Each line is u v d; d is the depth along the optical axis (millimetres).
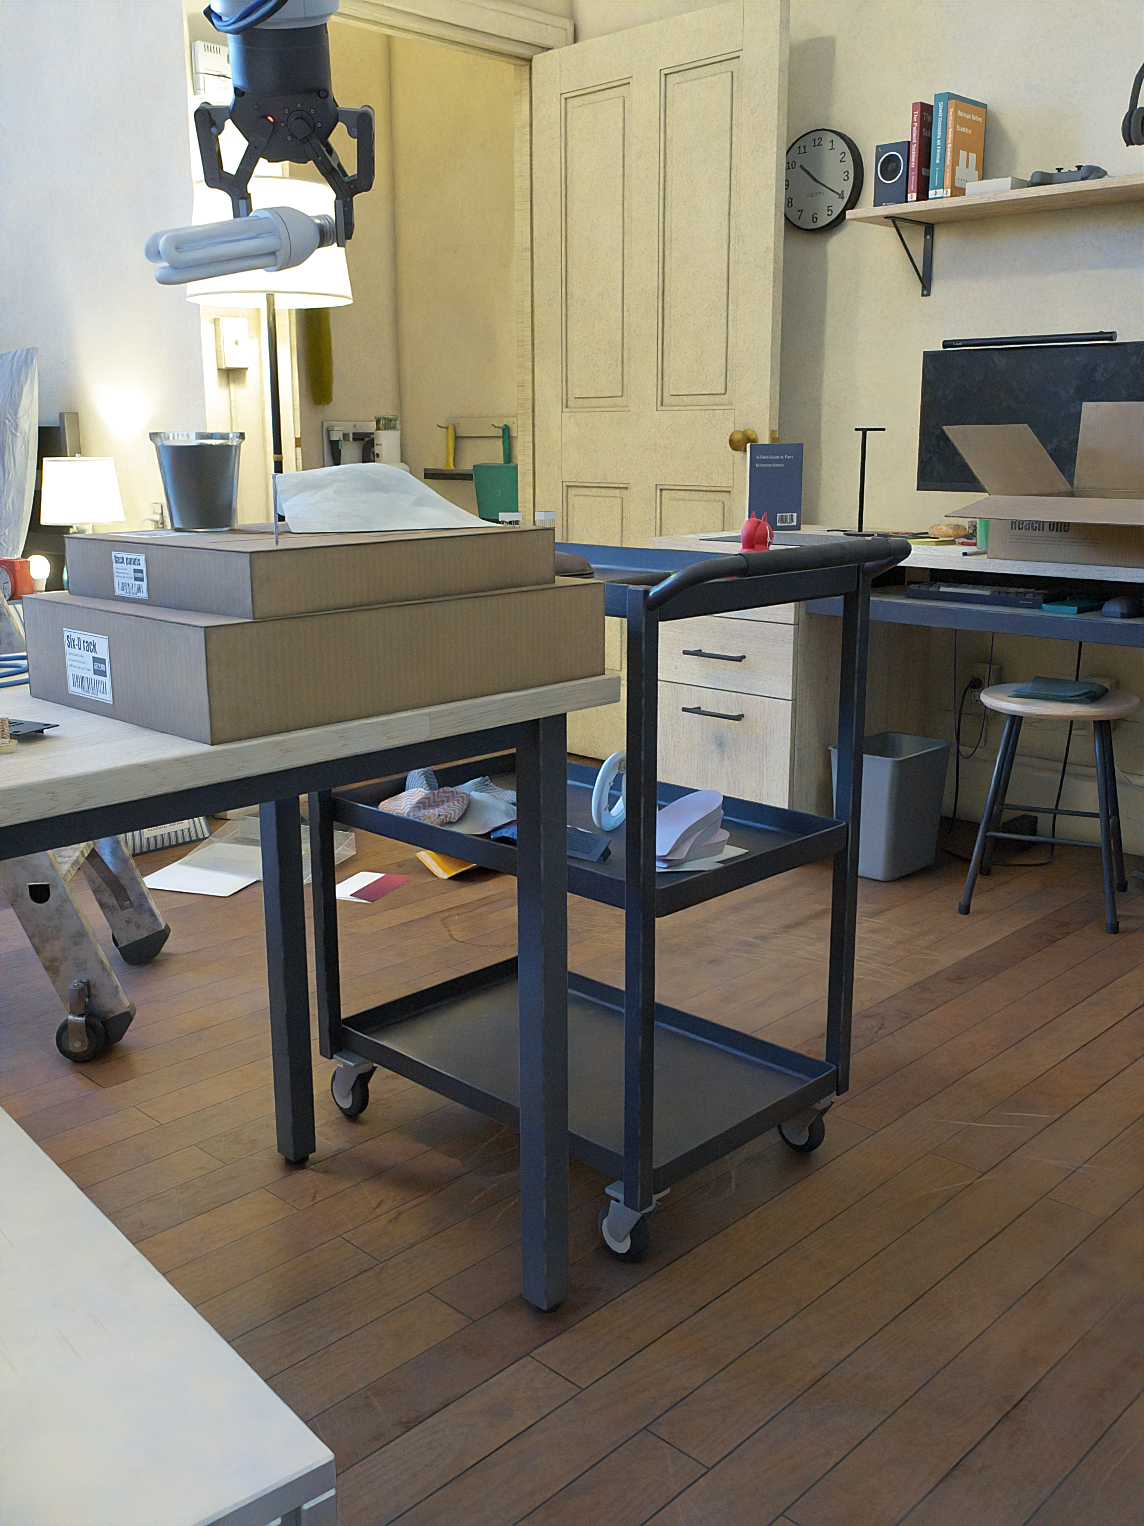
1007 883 3172
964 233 3447
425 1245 1771
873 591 3212
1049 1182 1913
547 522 4341
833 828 1836
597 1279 1699
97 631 1257
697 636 3343
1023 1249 1757
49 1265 692
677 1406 1477
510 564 1386
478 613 1342
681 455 3914
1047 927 2891
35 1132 2060
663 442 3954
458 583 1336
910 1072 2242
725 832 1841
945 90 3422
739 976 2638
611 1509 1337
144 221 3572
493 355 4638
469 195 4596
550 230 4139
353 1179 1927
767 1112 1826
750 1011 2479
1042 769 3521
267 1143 2026
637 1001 1605
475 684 1353
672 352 3887
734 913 2982
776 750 3236
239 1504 539
